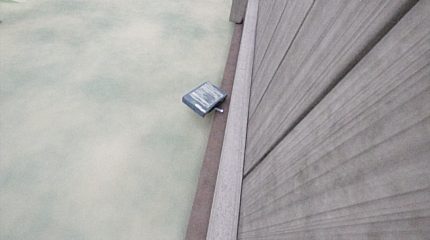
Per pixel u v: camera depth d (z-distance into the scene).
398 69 0.081
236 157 0.344
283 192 0.161
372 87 0.092
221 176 0.322
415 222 0.062
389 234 0.069
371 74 0.095
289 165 0.161
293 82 0.196
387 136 0.079
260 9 0.659
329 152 0.113
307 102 0.155
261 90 0.340
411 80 0.074
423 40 0.073
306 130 0.146
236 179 0.320
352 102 0.104
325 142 0.119
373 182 0.080
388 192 0.073
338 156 0.105
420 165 0.064
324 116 0.127
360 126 0.094
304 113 0.162
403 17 0.084
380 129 0.083
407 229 0.064
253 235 0.209
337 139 0.109
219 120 0.856
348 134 0.101
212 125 0.835
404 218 0.065
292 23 0.247
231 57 1.153
